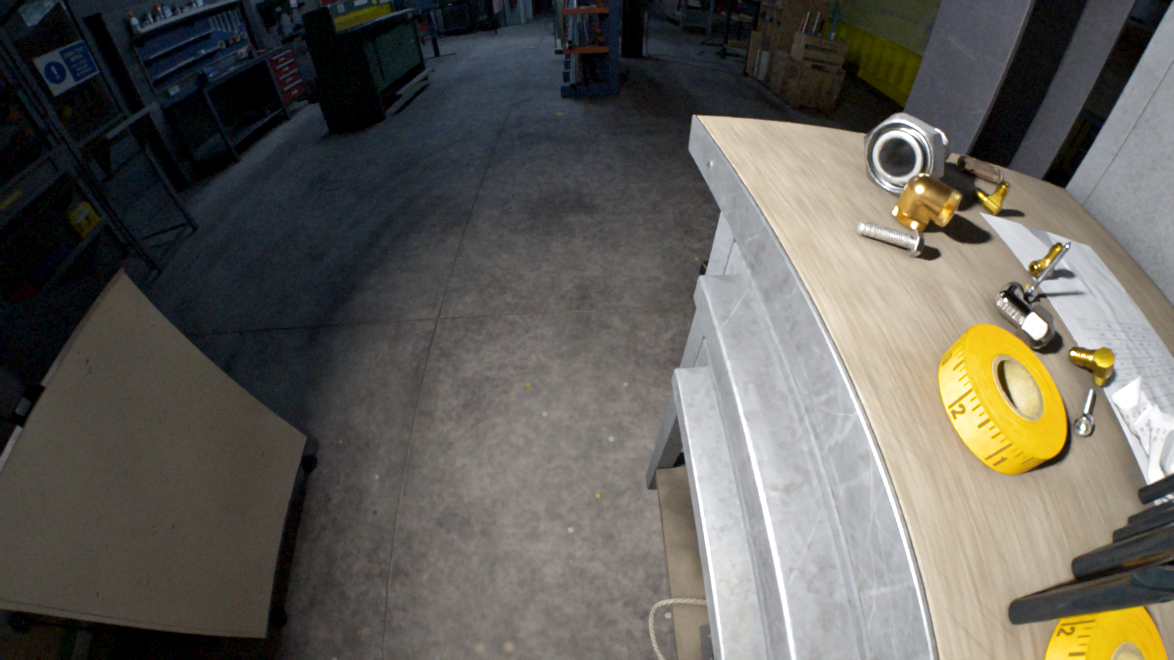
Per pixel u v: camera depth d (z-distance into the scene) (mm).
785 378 209
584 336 1265
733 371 215
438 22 6135
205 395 566
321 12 1958
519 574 803
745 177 209
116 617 224
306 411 1063
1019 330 125
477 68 3777
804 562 146
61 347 245
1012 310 128
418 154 2235
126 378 372
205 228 1908
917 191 167
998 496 87
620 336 1264
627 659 676
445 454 999
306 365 1181
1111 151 207
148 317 429
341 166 2238
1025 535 75
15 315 301
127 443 354
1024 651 51
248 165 2572
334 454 976
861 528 105
